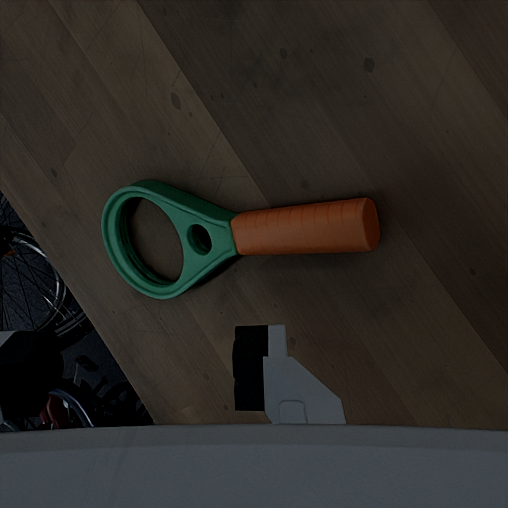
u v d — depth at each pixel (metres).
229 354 0.239
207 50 0.182
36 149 0.273
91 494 0.074
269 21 0.163
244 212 0.190
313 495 0.072
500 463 0.077
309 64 0.160
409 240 0.162
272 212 0.178
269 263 0.202
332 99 0.160
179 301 0.248
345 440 0.081
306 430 0.084
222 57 0.179
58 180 0.272
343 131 0.161
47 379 0.134
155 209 0.233
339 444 0.080
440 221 0.153
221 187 0.202
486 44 0.131
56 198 0.280
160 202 0.213
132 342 0.289
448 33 0.135
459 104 0.139
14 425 2.666
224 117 0.188
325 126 0.164
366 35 0.147
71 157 0.257
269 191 0.188
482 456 0.078
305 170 0.175
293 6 0.157
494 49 0.130
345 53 0.152
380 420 0.197
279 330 0.127
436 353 0.171
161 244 0.240
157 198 0.213
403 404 0.188
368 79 0.151
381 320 0.179
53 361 0.136
